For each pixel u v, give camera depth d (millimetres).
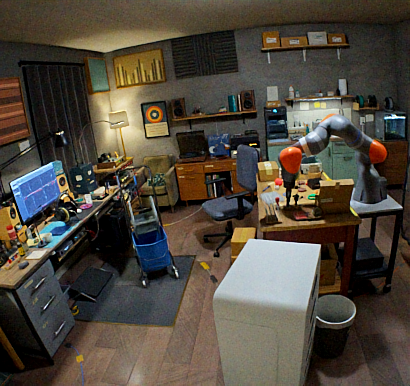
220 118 4406
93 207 2743
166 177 4086
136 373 1761
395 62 3753
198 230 3712
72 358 1893
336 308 1784
